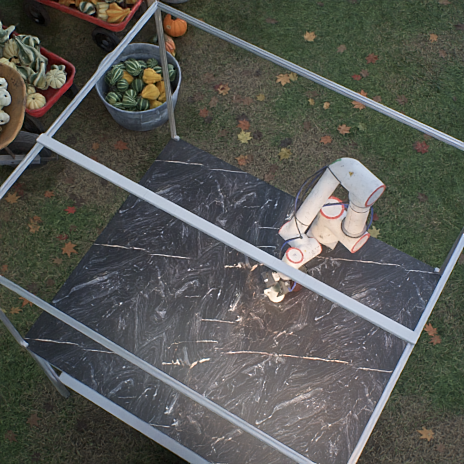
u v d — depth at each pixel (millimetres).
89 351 3468
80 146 5022
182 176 3880
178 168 3902
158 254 3684
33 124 4897
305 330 3507
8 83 4527
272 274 3378
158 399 3367
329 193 3249
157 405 3355
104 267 3655
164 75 3536
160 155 3938
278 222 3759
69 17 5521
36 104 4755
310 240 3355
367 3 5566
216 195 3829
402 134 5051
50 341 3490
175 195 3831
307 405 3352
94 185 4888
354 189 3130
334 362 3439
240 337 3494
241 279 3623
